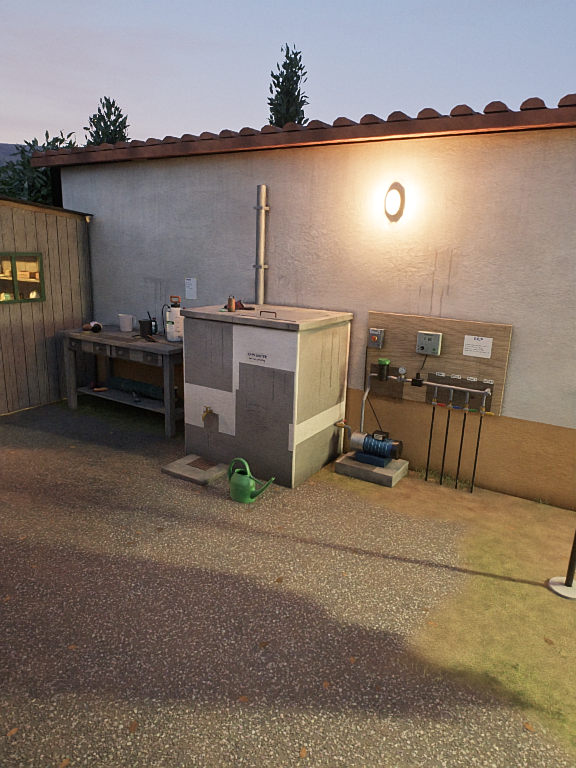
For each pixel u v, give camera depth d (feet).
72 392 18.263
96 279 19.551
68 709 6.585
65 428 16.541
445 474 13.789
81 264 19.151
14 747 6.045
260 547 10.373
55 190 19.804
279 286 15.359
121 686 6.971
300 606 8.693
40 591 8.807
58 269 18.383
